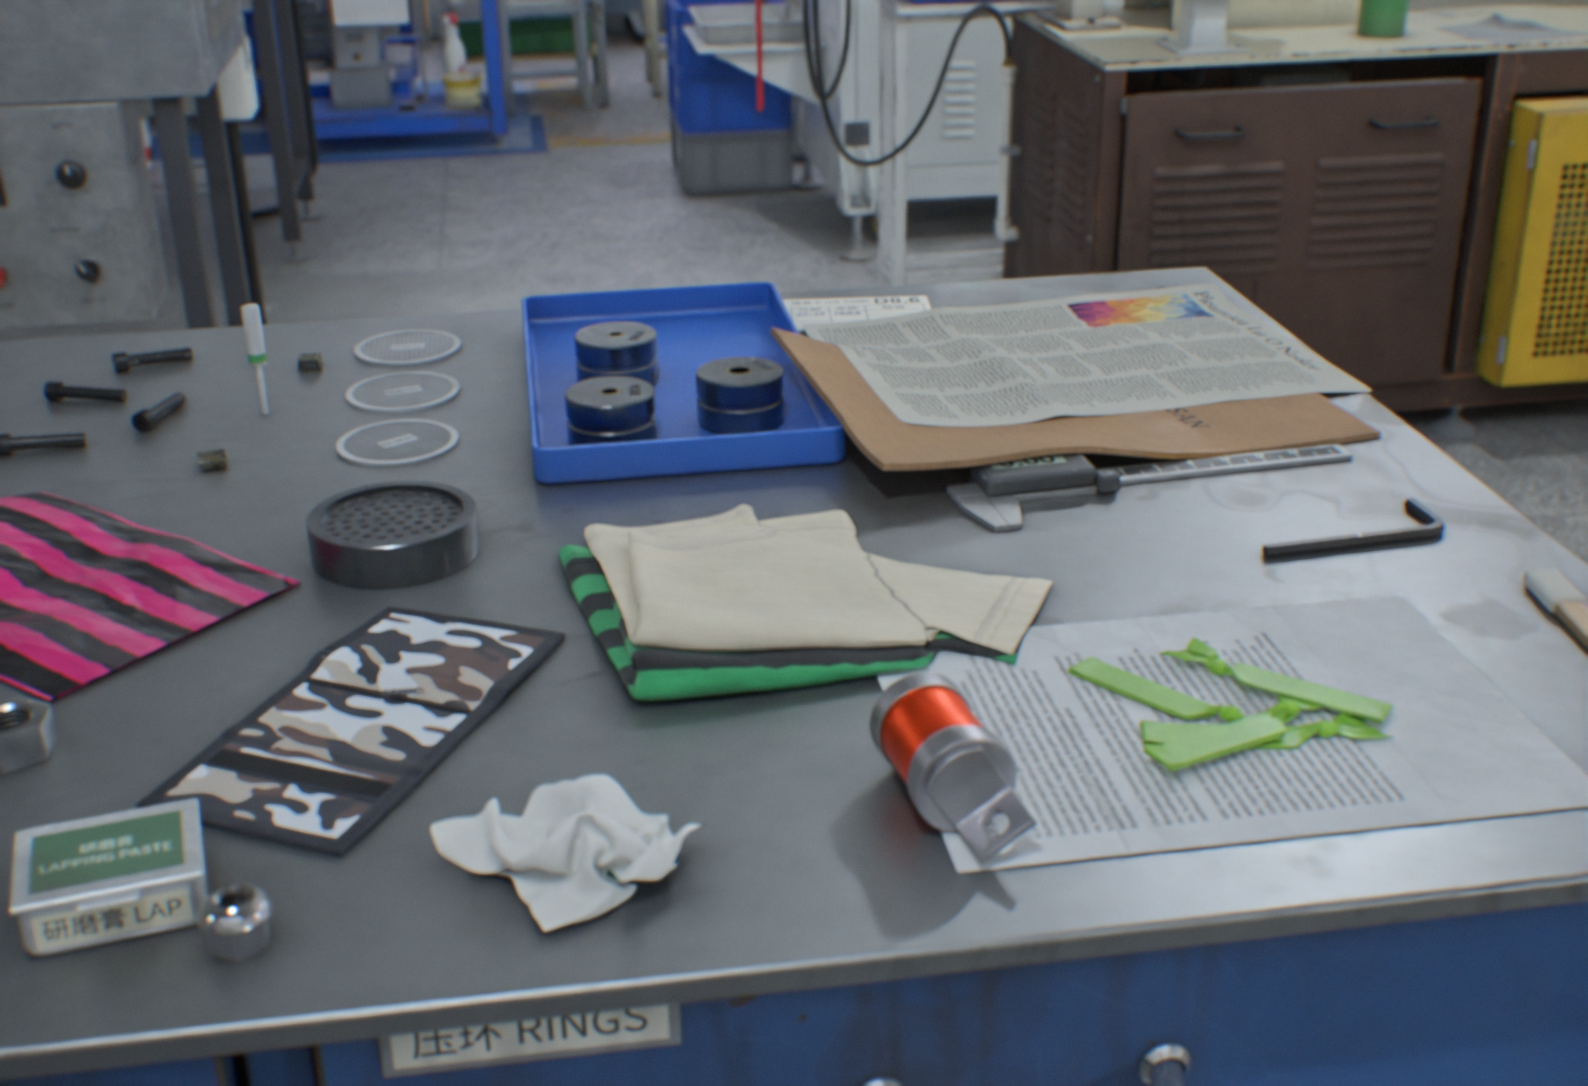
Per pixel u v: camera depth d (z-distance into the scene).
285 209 4.419
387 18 5.316
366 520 0.899
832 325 1.210
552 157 5.449
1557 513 2.998
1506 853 0.660
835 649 0.790
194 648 0.820
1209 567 0.879
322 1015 0.590
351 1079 0.640
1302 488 0.964
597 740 0.742
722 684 0.765
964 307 1.233
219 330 1.238
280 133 4.344
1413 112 2.981
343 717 0.757
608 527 0.915
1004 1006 0.671
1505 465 3.185
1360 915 0.638
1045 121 3.211
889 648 0.794
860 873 0.656
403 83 5.788
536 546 0.914
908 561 0.891
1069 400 1.074
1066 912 0.633
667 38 5.176
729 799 0.701
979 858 0.652
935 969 0.619
